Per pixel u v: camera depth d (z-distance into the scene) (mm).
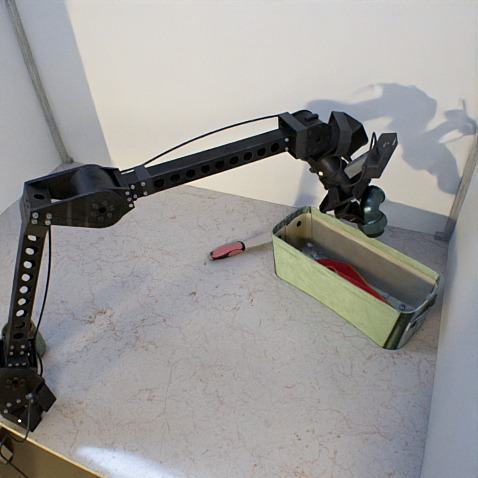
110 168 699
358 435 837
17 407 831
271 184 1335
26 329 759
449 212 1168
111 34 1201
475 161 1028
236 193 1416
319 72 1052
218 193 1434
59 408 908
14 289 708
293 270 1078
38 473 1571
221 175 1389
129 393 927
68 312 1098
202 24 1084
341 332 1011
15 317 732
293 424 860
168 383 939
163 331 1039
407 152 1101
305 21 987
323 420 862
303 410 880
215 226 1312
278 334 1015
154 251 1245
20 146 1428
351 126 822
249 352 984
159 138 1387
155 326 1051
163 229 1314
